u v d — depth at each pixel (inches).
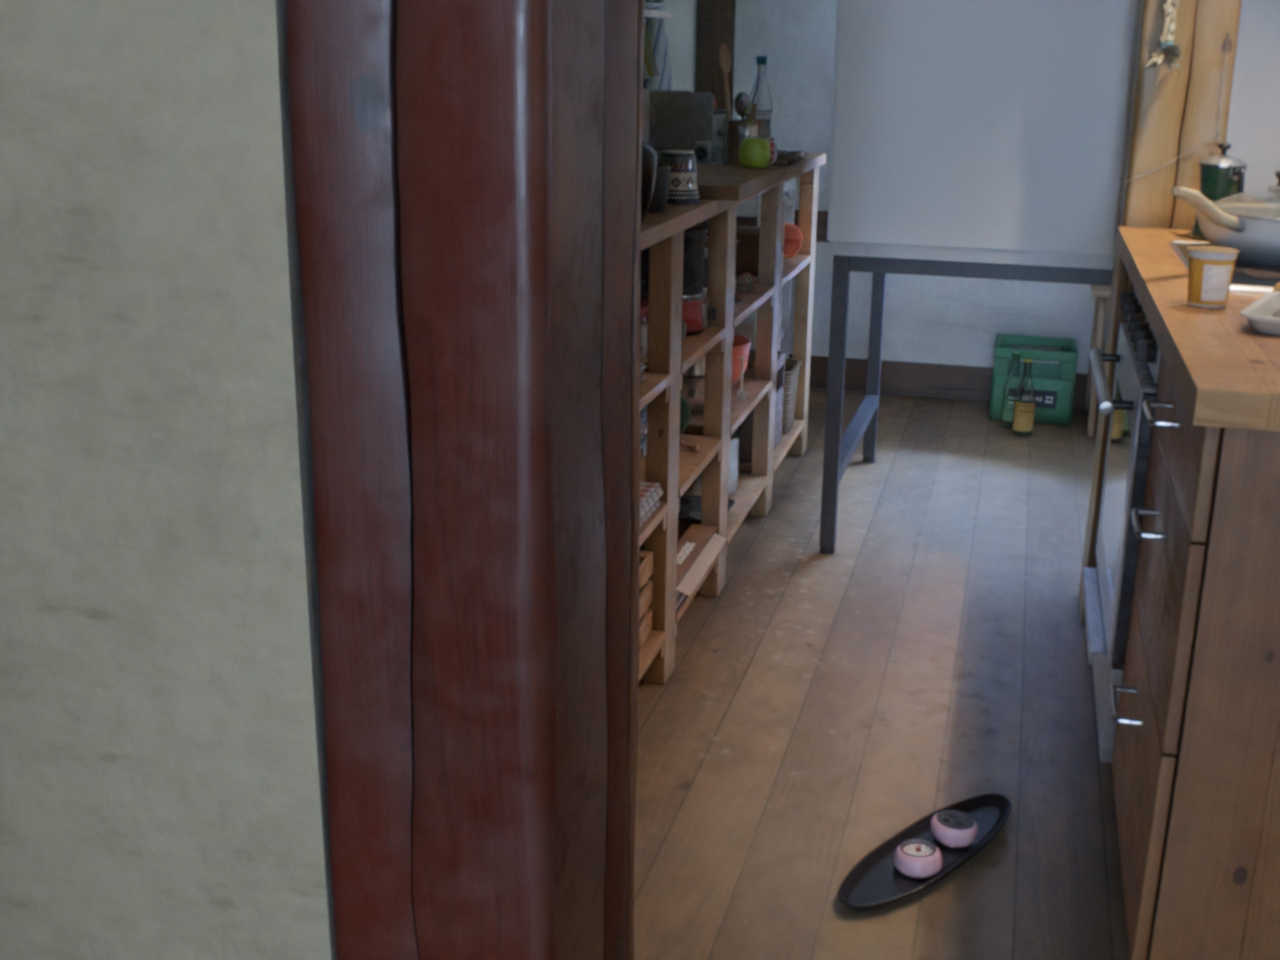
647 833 92.46
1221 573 65.12
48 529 33.54
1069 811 95.55
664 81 179.67
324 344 30.38
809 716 109.22
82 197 30.84
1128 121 119.57
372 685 32.45
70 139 30.53
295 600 32.25
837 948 80.55
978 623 127.56
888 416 200.92
